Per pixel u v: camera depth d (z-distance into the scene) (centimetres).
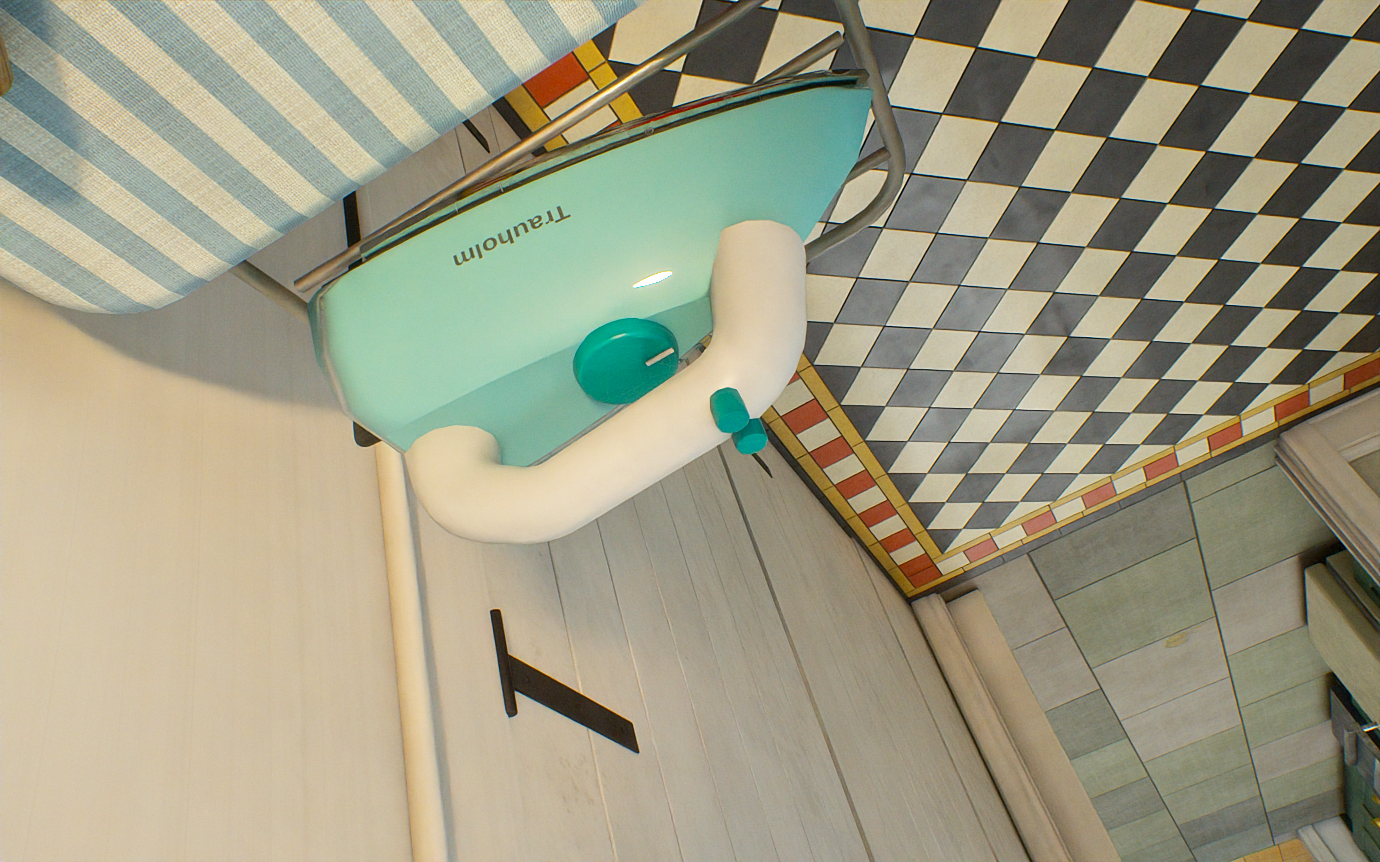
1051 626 307.8
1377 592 291.3
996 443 227.4
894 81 150.0
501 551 72.3
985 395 213.0
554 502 37.8
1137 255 192.2
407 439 41.5
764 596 135.7
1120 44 155.7
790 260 38.6
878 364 196.8
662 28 134.9
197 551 45.3
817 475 219.5
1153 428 238.8
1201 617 330.1
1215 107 170.0
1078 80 158.6
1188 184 181.7
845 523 236.7
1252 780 490.8
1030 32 150.0
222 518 47.7
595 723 71.9
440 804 49.8
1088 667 339.3
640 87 140.3
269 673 45.5
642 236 39.7
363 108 37.2
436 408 40.6
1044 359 208.8
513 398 41.2
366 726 49.5
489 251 40.7
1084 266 190.8
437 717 55.0
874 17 141.6
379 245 42.7
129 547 42.0
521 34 36.6
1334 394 247.2
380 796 48.0
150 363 48.7
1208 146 176.1
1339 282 214.4
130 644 39.7
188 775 39.2
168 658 41.0
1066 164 170.8
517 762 60.7
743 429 37.1
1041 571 279.4
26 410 41.0
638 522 103.2
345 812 45.5
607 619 83.5
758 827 91.4
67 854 33.8
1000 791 243.3
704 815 81.8
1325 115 177.9
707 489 136.7
